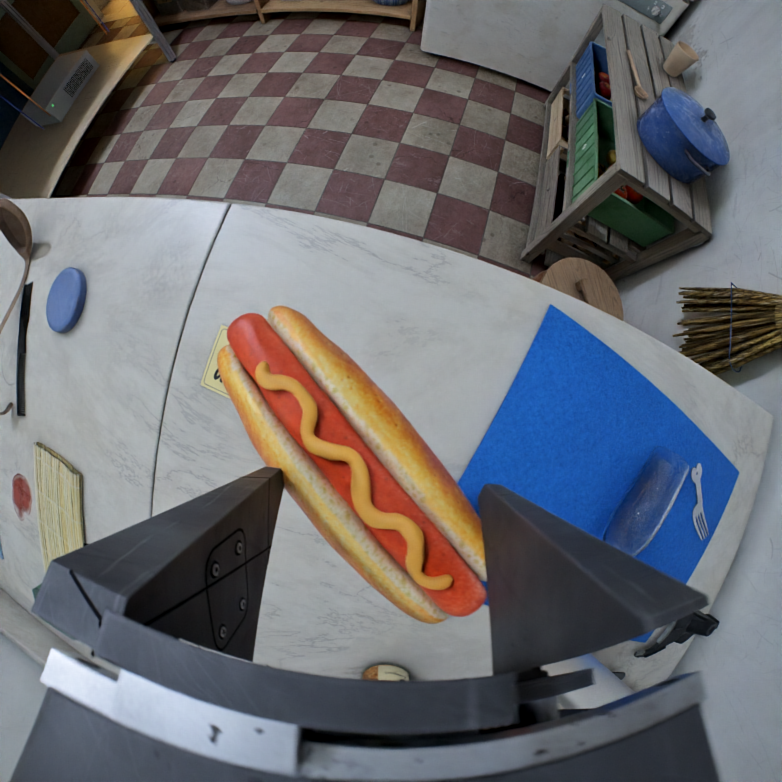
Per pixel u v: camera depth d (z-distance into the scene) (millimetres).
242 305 307
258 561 97
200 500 79
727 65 374
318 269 309
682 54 436
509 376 316
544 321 314
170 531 57
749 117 354
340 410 137
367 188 1154
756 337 370
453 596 111
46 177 861
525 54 954
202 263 305
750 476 333
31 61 820
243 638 76
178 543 54
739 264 459
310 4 1011
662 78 525
